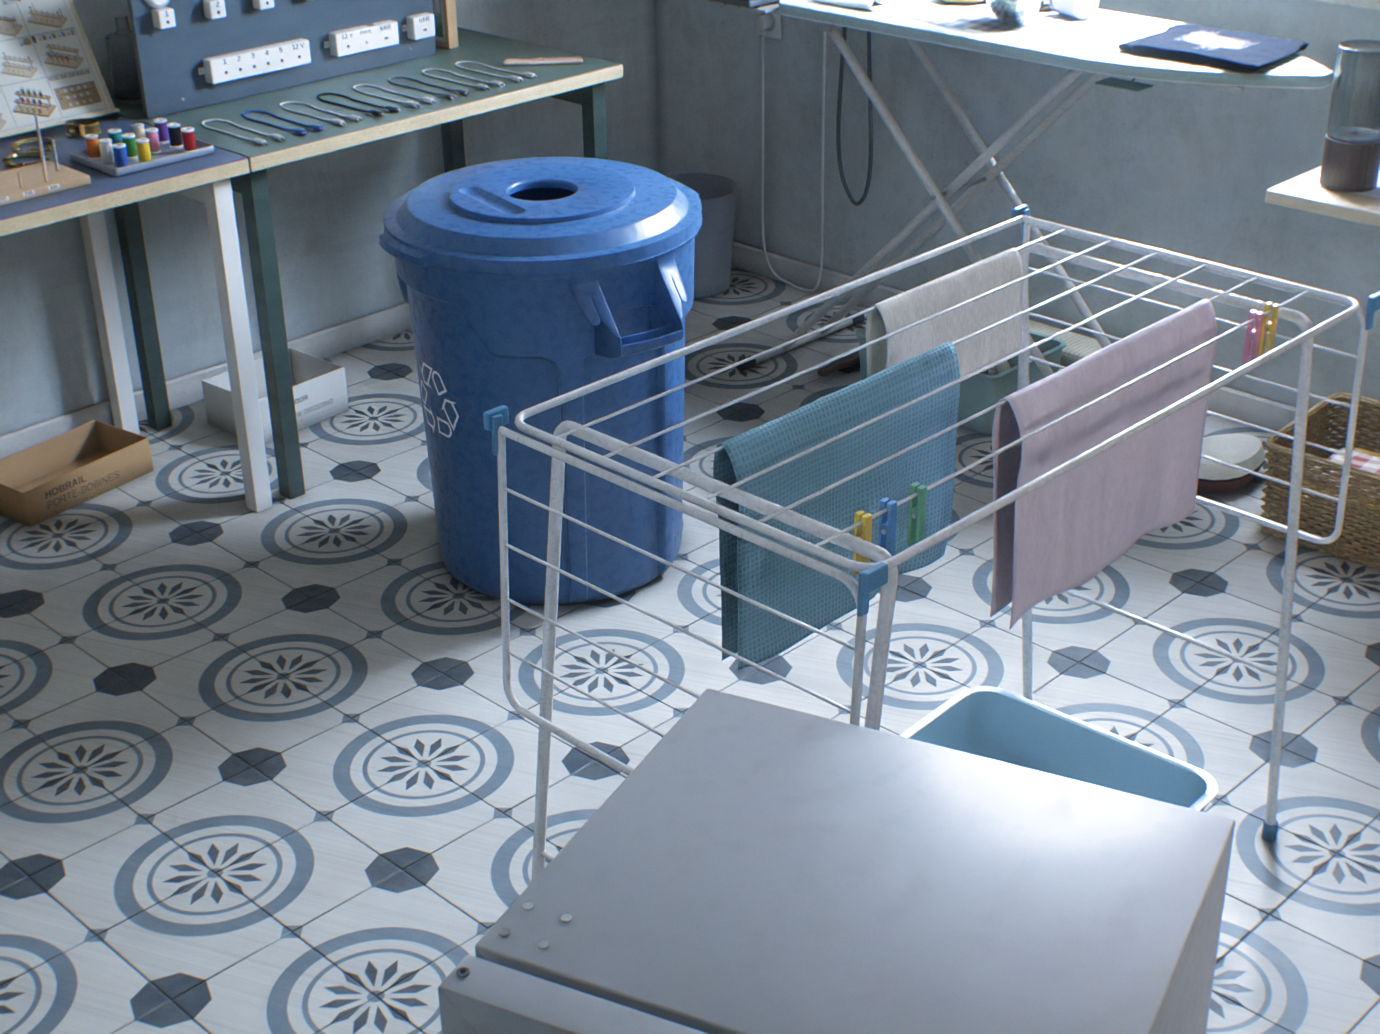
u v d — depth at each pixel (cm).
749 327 242.6
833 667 340.2
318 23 415.0
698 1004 135.9
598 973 139.1
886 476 230.9
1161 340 239.9
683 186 360.5
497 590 361.7
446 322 338.7
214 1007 262.6
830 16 410.5
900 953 140.5
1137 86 366.7
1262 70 357.6
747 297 510.6
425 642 350.4
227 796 307.5
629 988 137.6
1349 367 409.7
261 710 330.5
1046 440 224.1
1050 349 433.9
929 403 232.9
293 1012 261.4
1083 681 334.6
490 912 280.1
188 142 367.1
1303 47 370.1
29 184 347.0
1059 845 151.9
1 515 400.0
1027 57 378.3
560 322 331.0
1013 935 142.1
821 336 481.8
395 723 326.1
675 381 355.7
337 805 304.8
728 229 505.9
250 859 292.5
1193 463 255.0
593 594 360.5
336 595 366.9
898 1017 134.4
